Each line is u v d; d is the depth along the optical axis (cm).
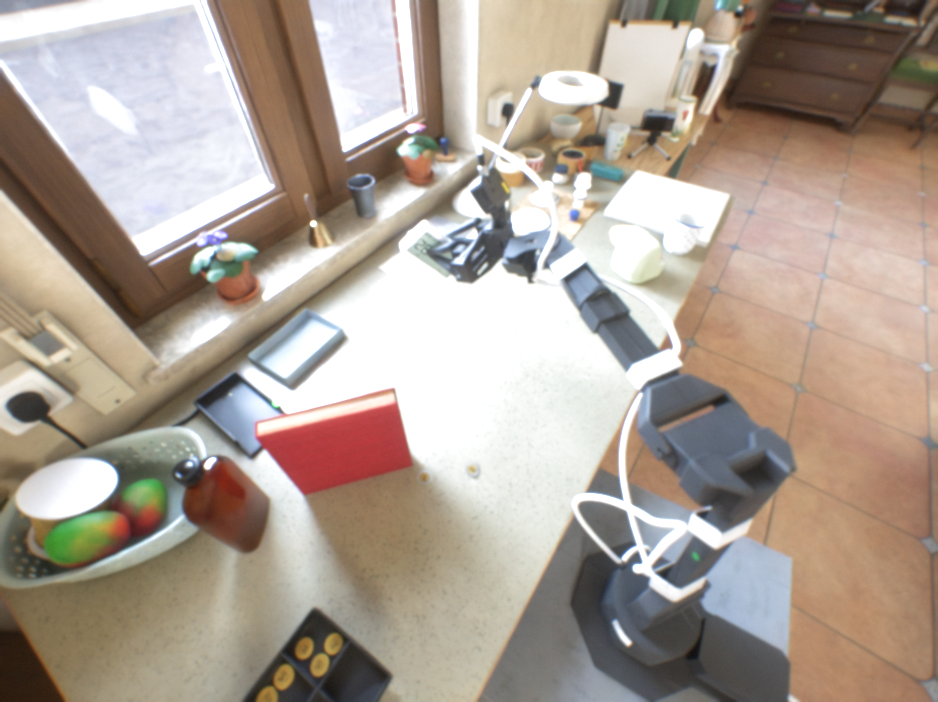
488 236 59.7
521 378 85.4
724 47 272.8
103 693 53.2
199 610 59.1
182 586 61.1
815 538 135.6
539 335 93.1
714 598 68.0
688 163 304.2
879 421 163.8
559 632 65.1
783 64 330.4
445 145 126.9
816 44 313.3
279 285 93.2
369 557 63.5
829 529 137.4
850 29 299.1
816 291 213.2
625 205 124.7
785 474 36.1
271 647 56.3
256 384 84.7
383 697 52.8
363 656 52.6
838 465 151.9
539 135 168.1
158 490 65.9
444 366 87.5
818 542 134.8
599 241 116.0
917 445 157.0
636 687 60.0
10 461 65.6
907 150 315.9
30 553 64.1
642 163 152.2
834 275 221.3
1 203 52.3
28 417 59.5
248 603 59.6
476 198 55.4
